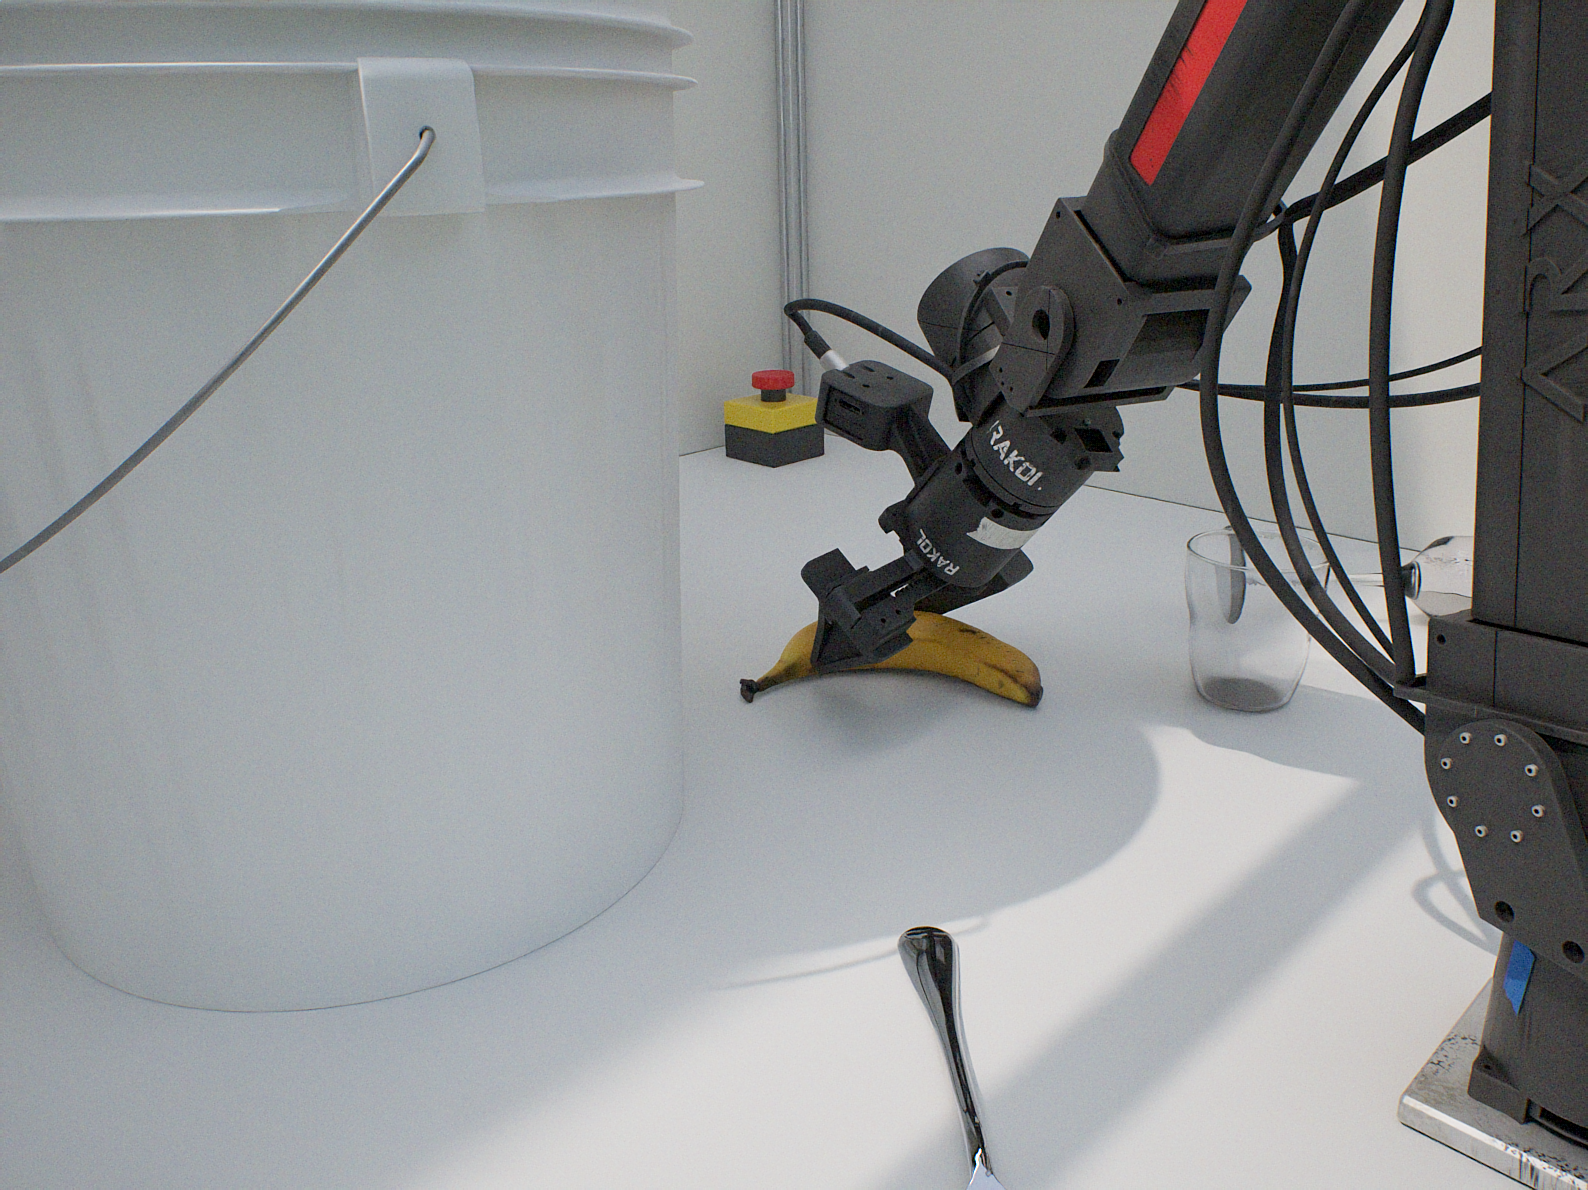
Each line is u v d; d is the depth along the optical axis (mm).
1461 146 799
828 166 1182
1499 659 341
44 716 406
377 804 414
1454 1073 381
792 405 1145
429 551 393
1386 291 345
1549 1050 348
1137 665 703
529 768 440
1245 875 503
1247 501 965
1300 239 886
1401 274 844
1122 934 468
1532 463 329
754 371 1241
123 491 364
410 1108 390
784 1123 381
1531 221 318
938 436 619
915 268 1139
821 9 1141
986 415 575
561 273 397
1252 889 493
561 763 450
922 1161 366
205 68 318
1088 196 481
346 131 343
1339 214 863
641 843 503
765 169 1192
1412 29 802
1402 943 459
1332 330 886
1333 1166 361
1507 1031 362
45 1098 398
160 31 321
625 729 477
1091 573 852
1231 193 441
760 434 1146
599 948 466
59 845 432
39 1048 420
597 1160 369
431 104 340
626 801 487
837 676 698
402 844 422
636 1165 367
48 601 384
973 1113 372
